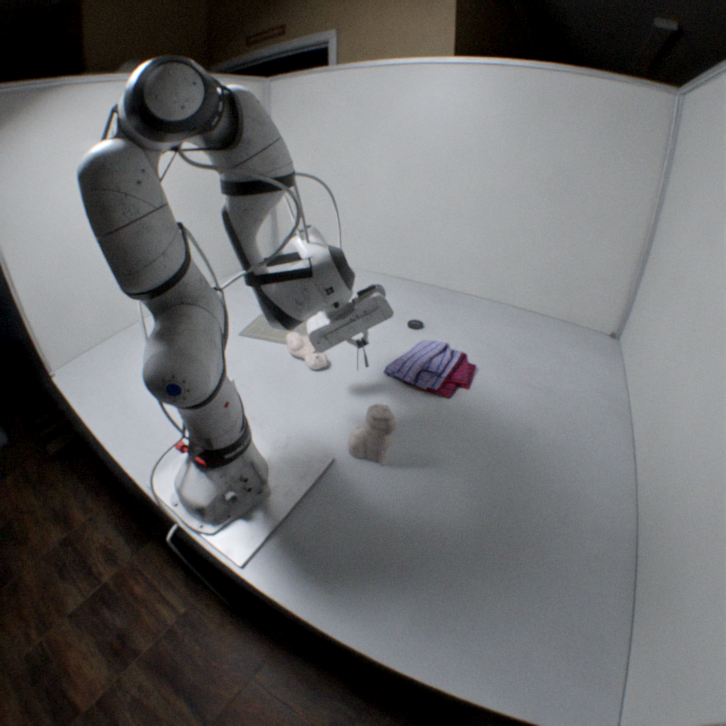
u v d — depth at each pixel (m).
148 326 1.194
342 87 1.221
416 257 1.483
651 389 0.730
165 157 1.090
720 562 0.270
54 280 0.866
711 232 0.520
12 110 0.551
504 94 0.971
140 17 1.188
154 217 0.355
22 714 0.542
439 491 0.665
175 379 0.382
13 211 0.670
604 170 0.937
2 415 1.828
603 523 0.568
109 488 1.516
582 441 0.761
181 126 0.298
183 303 0.460
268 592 0.480
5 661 0.664
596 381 0.960
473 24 1.183
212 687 0.837
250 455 0.608
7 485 1.365
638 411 0.780
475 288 1.418
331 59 1.363
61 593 0.985
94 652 0.828
